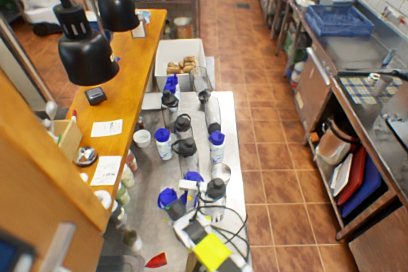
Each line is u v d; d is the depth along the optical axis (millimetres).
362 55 2038
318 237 1823
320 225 1888
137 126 1351
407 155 1336
